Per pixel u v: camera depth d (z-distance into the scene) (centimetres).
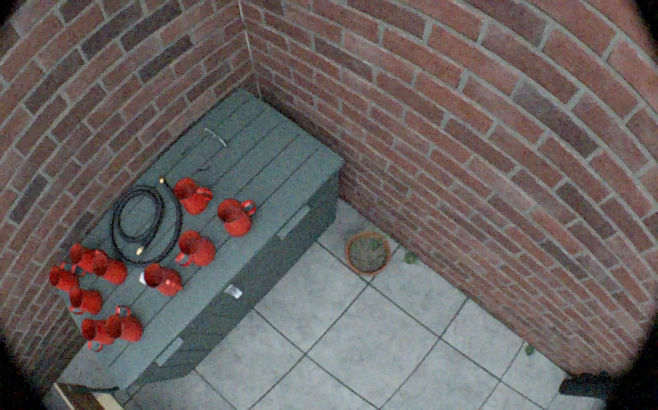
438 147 89.9
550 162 62.1
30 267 81.2
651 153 36.6
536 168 66.6
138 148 106.7
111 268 86.8
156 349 84.4
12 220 67.0
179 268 96.8
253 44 117.7
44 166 72.6
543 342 121.4
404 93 83.4
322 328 144.4
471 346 137.1
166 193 108.4
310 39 93.2
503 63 55.1
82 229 100.6
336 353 138.8
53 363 111.5
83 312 85.2
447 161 90.8
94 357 129.8
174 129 117.1
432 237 132.3
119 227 101.1
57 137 72.4
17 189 65.2
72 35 58.8
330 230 165.6
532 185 71.0
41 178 73.2
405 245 158.3
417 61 71.7
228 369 134.3
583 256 69.6
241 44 117.6
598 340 83.6
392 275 155.1
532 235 82.9
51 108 65.6
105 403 84.2
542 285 94.5
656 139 34.0
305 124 139.4
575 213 64.4
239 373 133.6
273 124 120.3
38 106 60.8
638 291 55.1
